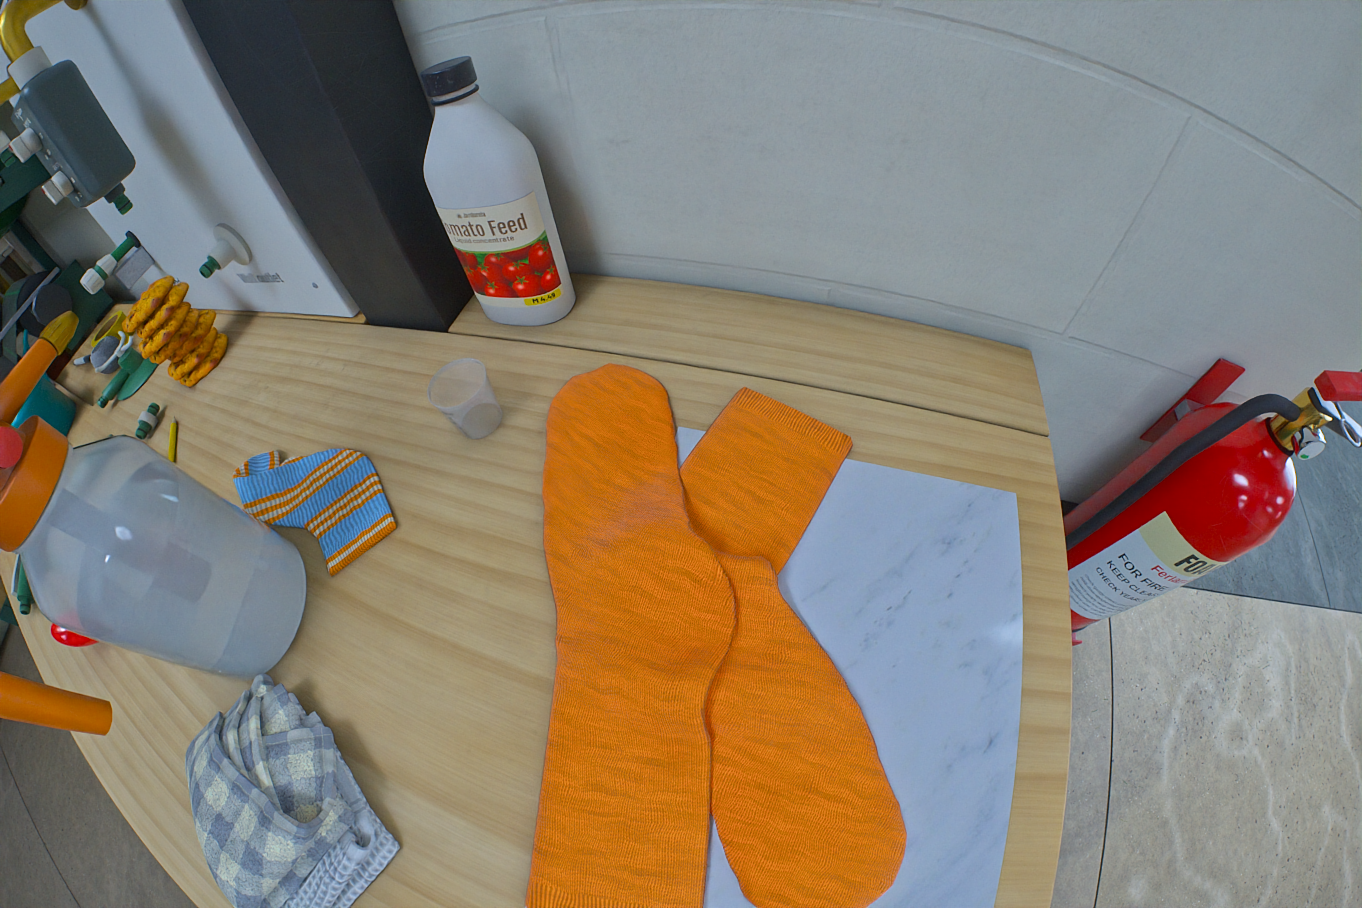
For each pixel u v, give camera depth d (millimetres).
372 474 339
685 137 316
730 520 298
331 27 206
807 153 303
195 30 181
